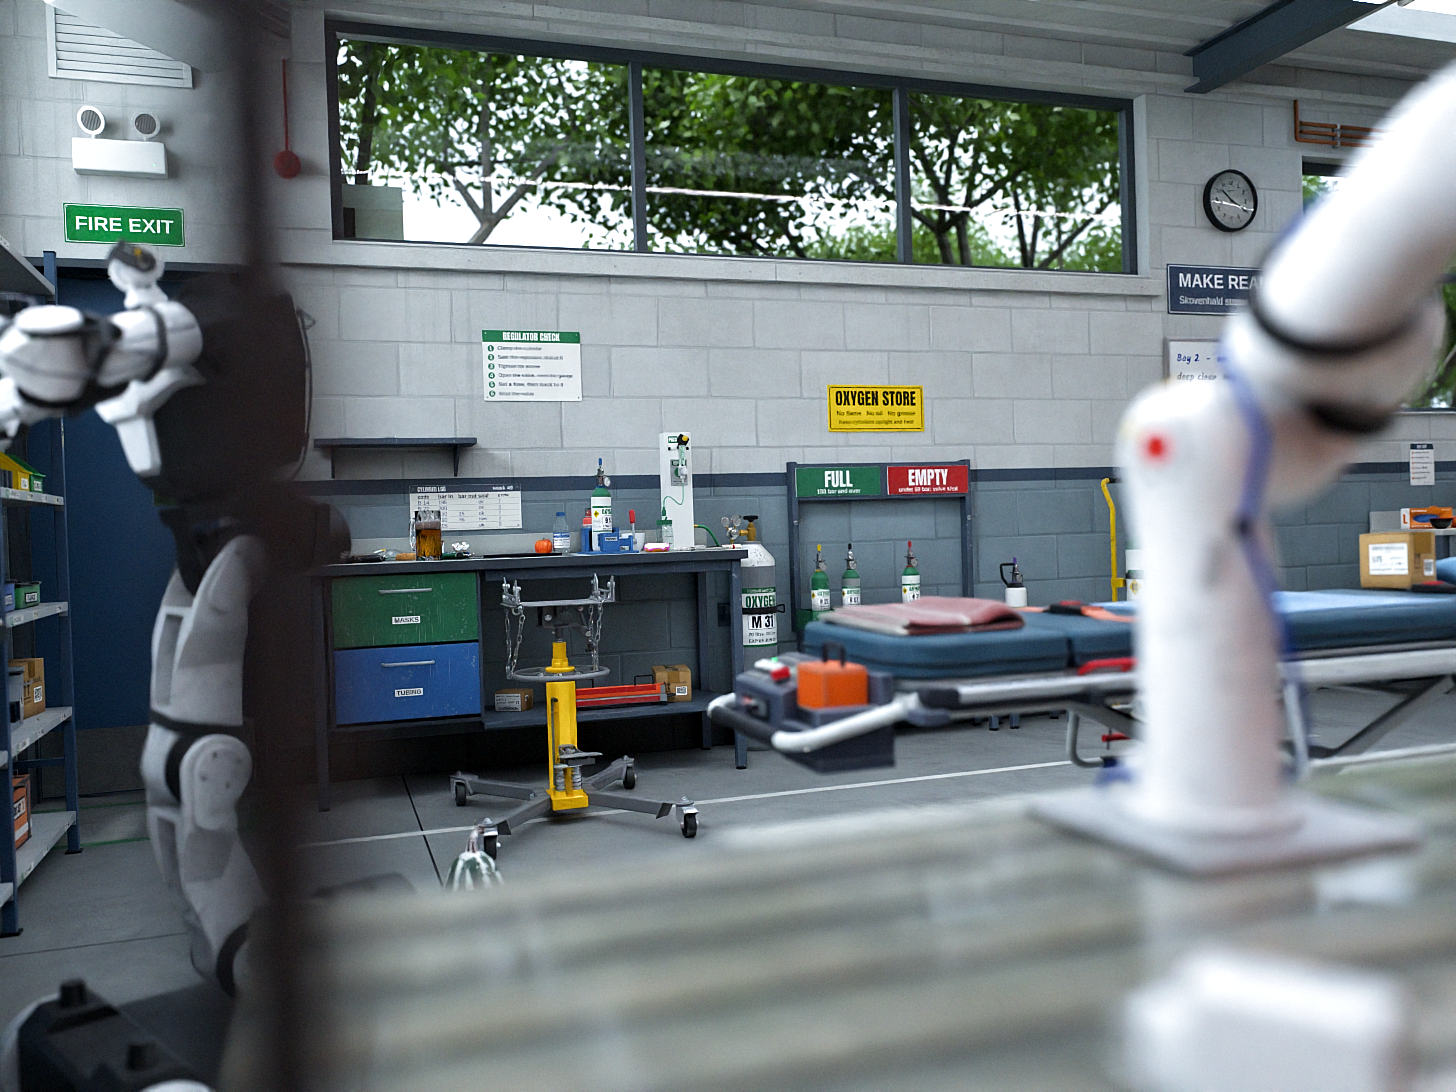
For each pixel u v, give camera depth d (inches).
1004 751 205.33
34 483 144.67
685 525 205.43
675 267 213.61
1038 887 30.06
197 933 81.89
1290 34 226.44
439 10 201.94
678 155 511.44
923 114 471.26
